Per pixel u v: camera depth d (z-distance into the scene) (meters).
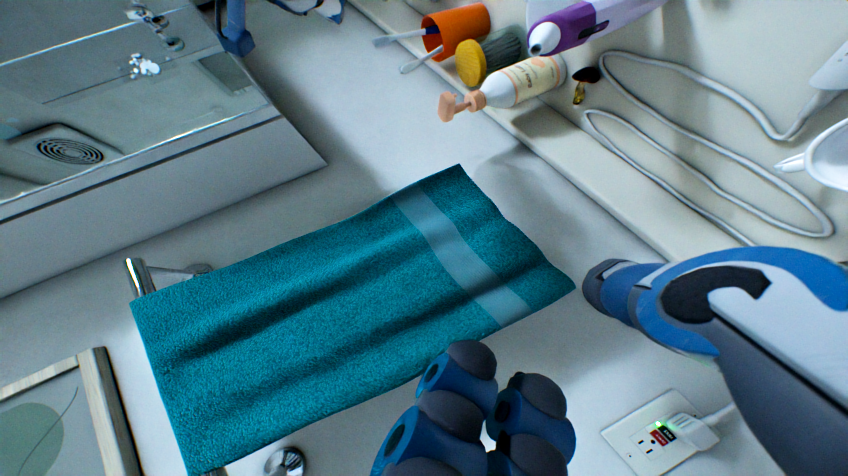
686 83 0.269
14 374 0.340
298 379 0.239
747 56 0.224
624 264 0.072
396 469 0.057
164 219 0.380
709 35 0.234
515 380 0.096
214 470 0.225
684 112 0.287
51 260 0.356
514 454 0.071
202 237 0.398
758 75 0.227
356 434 0.296
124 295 0.371
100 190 0.297
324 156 0.441
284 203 0.412
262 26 0.581
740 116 0.253
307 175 0.429
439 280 0.258
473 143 0.435
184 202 0.368
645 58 0.280
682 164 0.320
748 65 0.227
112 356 0.341
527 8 0.282
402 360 0.237
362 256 0.269
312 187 0.420
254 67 0.533
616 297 0.062
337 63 0.524
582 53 0.333
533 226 0.376
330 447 0.293
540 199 0.391
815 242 0.271
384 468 0.059
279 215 0.404
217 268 0.378
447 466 0.058
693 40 0.244
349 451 0.291
